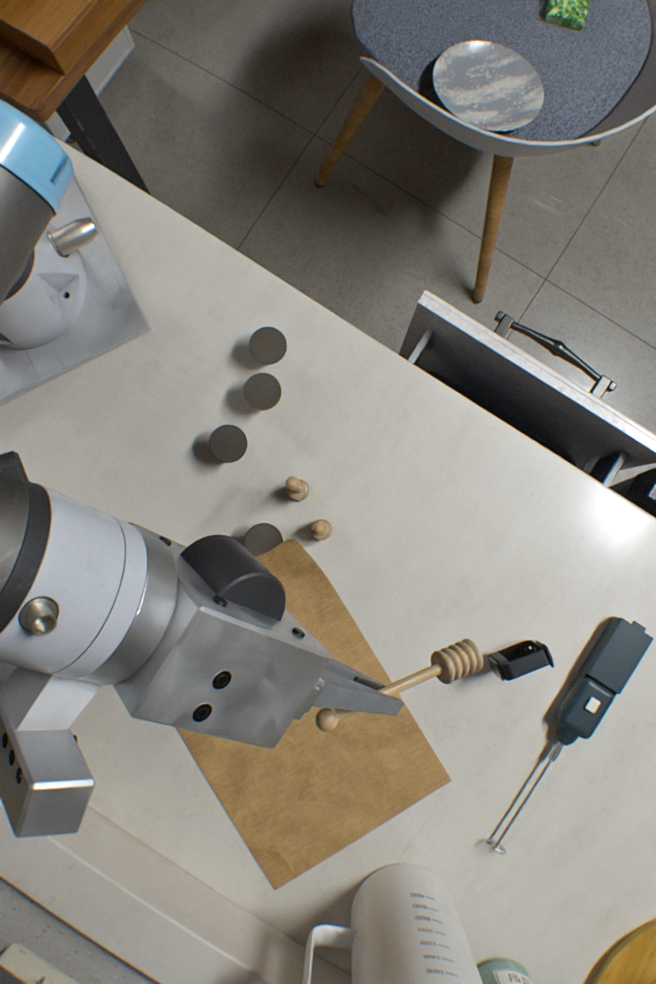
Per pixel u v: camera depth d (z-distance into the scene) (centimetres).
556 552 71.4
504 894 69.1
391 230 158.8
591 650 70.5
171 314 73.2
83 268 71.4
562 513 71.6
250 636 28.6
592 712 67.5
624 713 70.3
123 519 71.8
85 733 70.4
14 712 27.7
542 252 158.3
